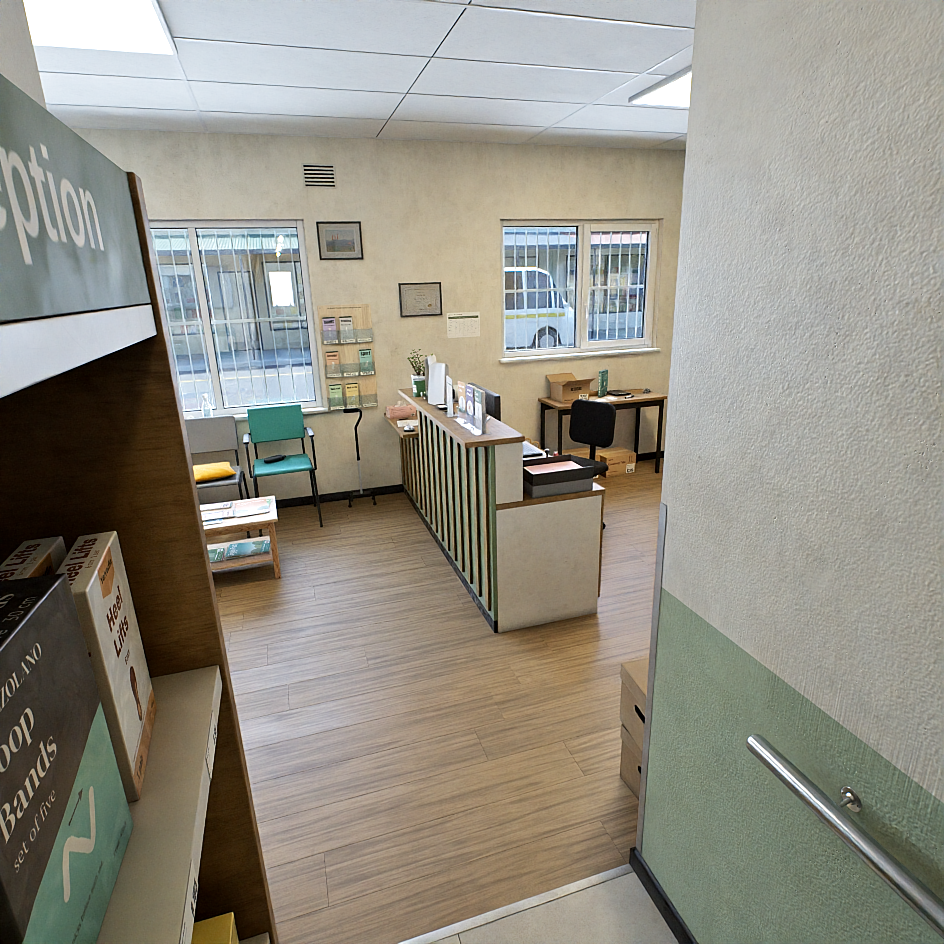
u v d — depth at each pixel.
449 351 5.192
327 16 2.468
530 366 5.462
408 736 2.495
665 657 1.605
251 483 4.995
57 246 0.231
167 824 0.338
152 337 0.402
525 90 3.518
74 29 2.438
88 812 0.283
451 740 2.466
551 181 5.047
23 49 0.878
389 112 3.879
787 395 1.110
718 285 1.247
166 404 0.416
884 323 0.916
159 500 0.432
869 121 0.901
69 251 0.245
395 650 3.083
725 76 1.160
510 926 1.750
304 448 4.916
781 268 1.088
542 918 1.769
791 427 1.110
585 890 1.846
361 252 4.725
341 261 4.722
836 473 1.029
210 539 4.526
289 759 2.394
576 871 1.905
